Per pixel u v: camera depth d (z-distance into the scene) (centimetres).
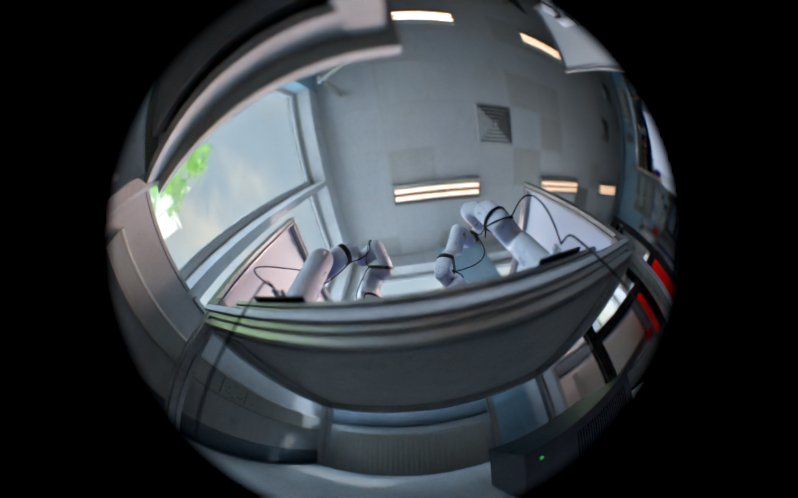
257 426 34.1
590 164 179.7
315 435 68.4
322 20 7.7
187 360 16.6
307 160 179.9
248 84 14.4
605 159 162.2
